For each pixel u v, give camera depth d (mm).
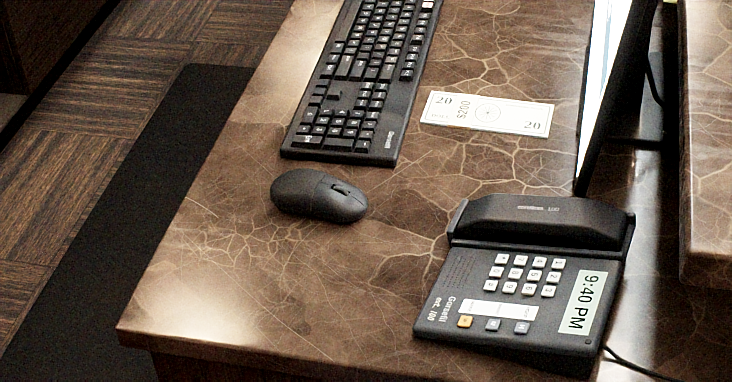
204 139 2738
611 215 1007
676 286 1024
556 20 1420
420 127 1245
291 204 1112
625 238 1016
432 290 1011
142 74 3007
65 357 2171
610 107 998
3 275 2382
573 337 916
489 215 1038
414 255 1078
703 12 1043
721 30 1016
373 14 1422
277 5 3271
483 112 1256
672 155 1183
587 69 1309
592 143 1032
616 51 964
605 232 989
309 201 1105
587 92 1177
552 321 939
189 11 3274
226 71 2983
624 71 969
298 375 1006
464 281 1010
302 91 1316
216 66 3007
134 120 2831
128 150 2728
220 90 2910
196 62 3039
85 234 2471
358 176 1180
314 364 980
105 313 2267
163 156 2691
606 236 988
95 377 2126
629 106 1244
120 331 1019
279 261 1080
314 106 1259
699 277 792
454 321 969
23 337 2220
